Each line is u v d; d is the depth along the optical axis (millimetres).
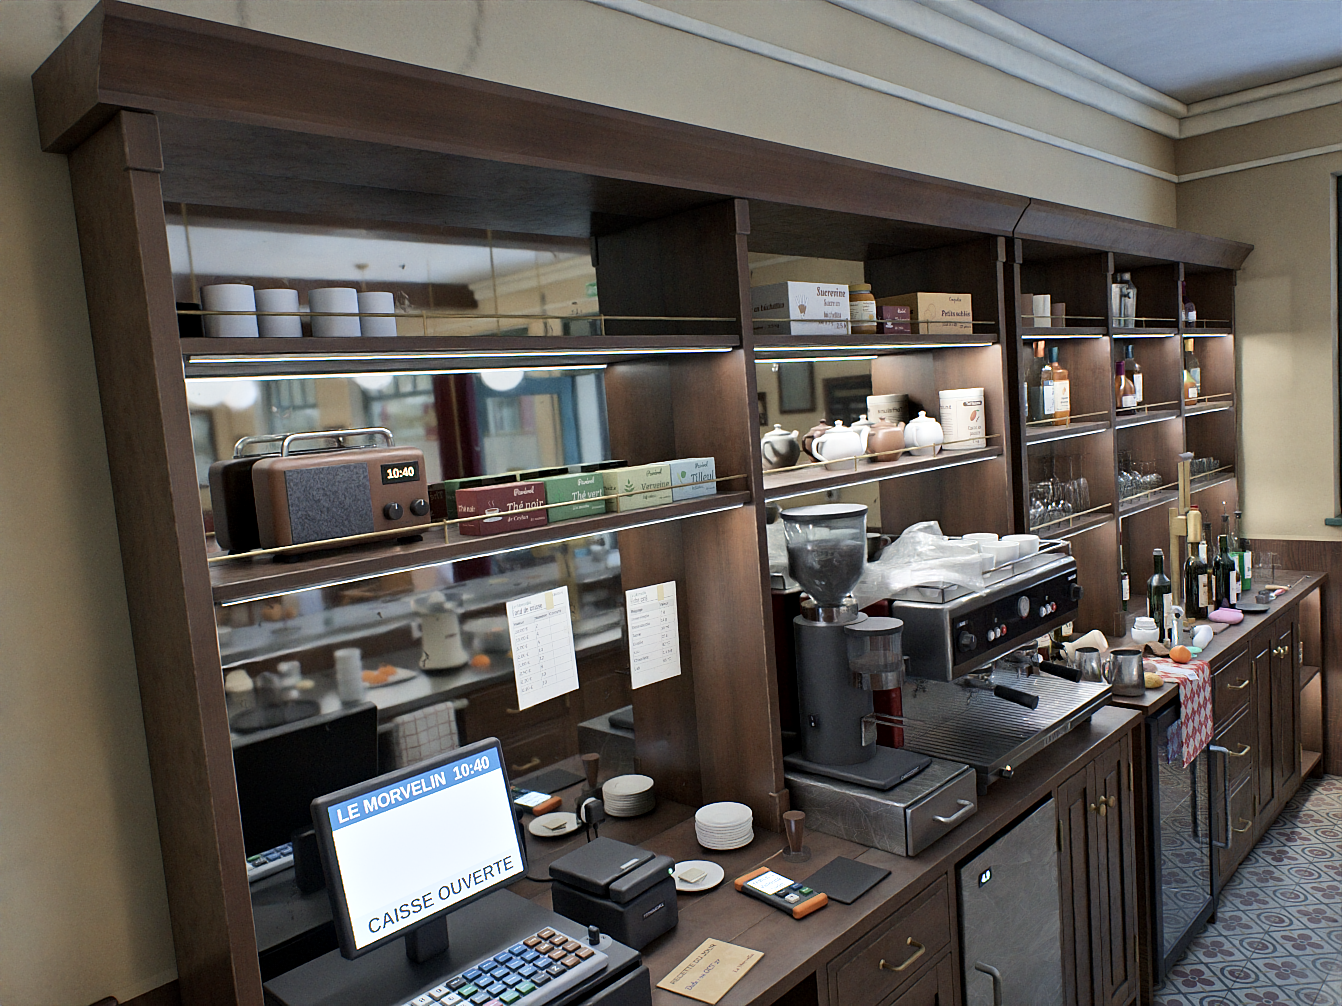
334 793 1426
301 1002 1450
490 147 1559
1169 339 3934
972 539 2712
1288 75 4101
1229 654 3387
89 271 1355
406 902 1459
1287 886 3518
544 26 1967
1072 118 3750
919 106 2971
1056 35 3402
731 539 2122
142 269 1223
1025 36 3276
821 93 2622
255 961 1333
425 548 1521
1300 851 3760
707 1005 1546
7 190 1330
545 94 1569
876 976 1842
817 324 2284
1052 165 3632
